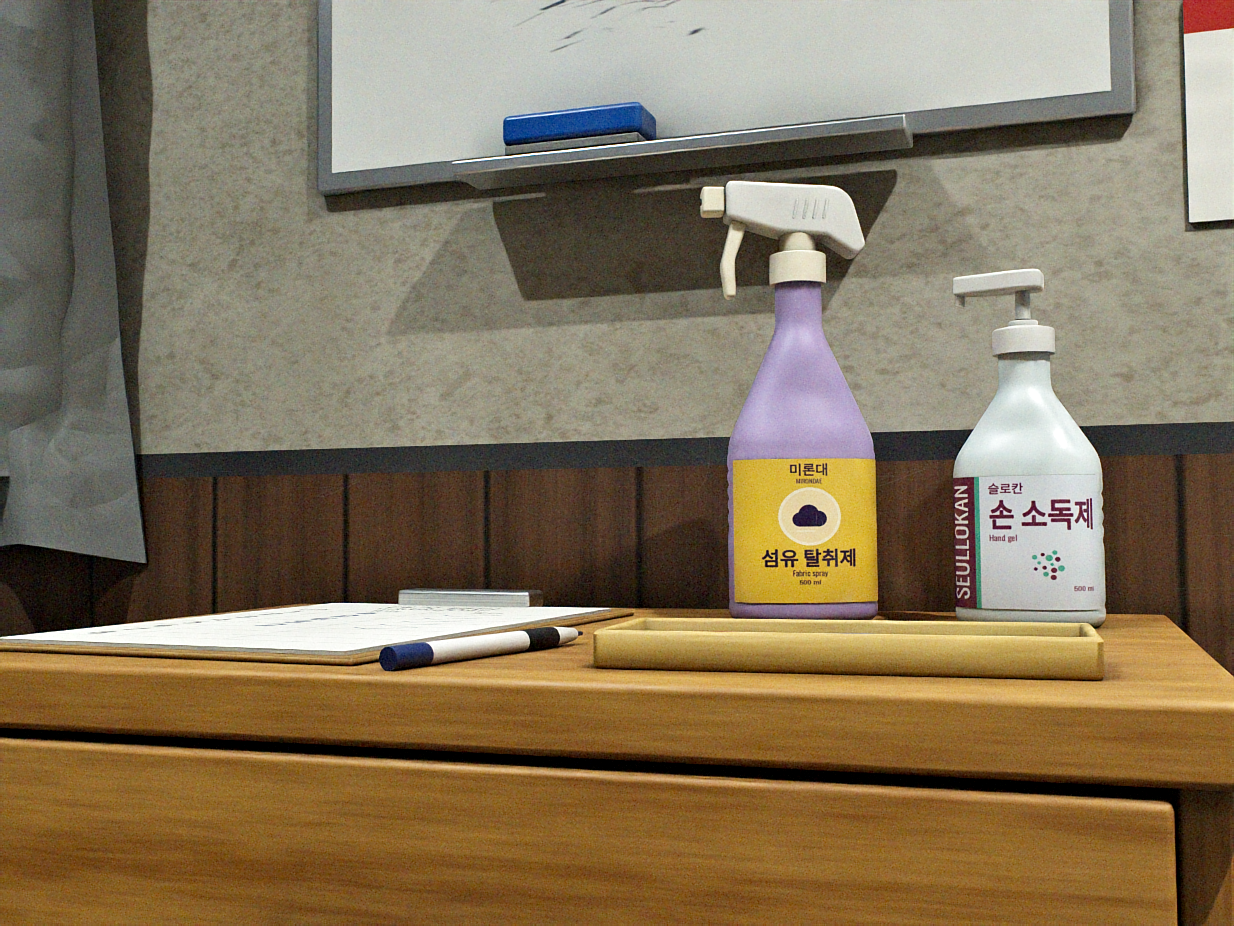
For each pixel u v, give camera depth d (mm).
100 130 1074
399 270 1017
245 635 654
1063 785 784
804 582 759
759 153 893
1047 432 717
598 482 958
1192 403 833
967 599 731
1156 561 836
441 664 567
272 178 1057
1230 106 830
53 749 577
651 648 536
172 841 555
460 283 1000
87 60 1069
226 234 1069
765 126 917
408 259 1015
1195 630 827
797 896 471
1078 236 859
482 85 988
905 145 877
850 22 901
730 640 527
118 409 1077
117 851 564
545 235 979
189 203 1082
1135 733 440
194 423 1072
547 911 501
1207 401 830
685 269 944
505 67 983
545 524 970
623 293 958
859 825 465
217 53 1079
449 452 998
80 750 572
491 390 989
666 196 950
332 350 1034
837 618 761
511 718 512
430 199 1011
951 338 882
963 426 878
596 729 500
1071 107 853
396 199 1021
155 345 1087
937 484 881
